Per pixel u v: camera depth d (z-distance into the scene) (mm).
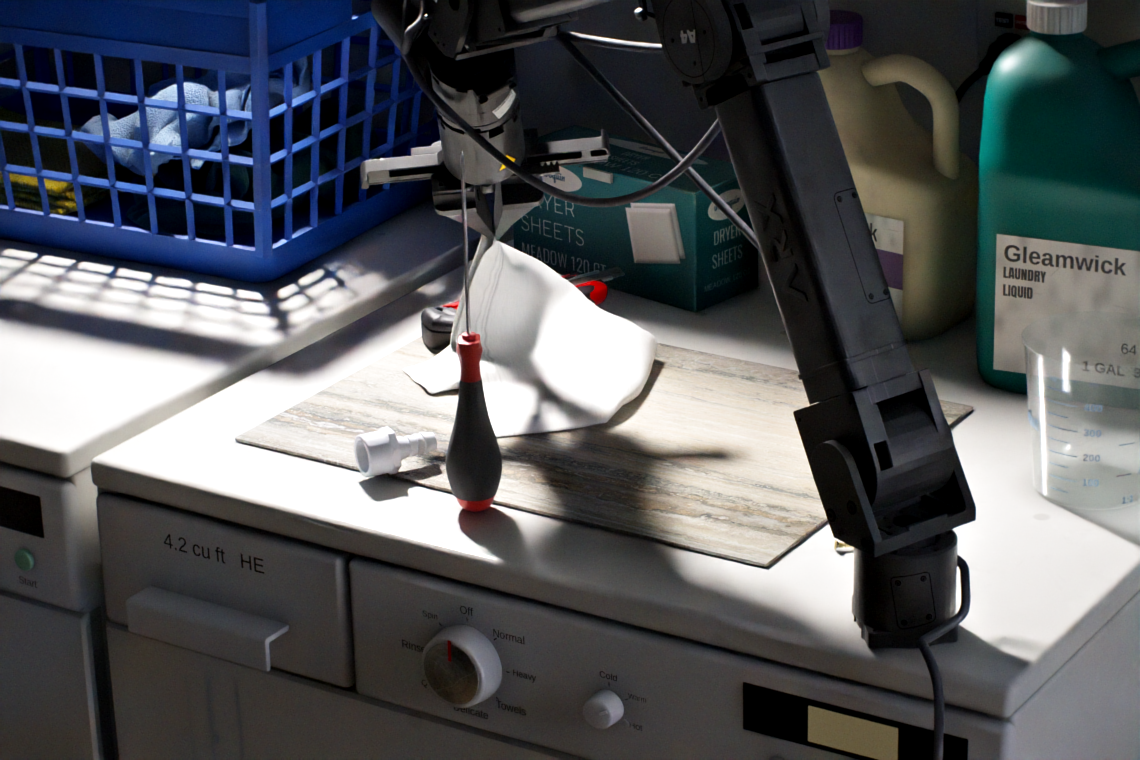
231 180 2480
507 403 2152
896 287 2246
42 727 2213
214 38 2316
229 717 2101
